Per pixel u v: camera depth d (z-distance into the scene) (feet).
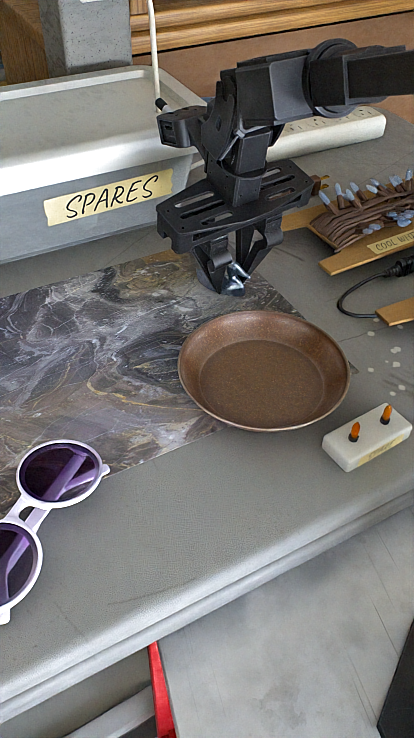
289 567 1.545
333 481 1.608
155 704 2.493
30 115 2.245
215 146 1.702
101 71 2.503
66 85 2.420
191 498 1.563
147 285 2.179
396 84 1.081
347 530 1.583
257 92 1.326
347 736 1.395
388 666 1.504
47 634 1.316
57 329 2.005
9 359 1.902
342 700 1.448
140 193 2.293
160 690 2.394
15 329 2.001
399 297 2.162
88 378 1.851
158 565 1.433
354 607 1.606
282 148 2.825
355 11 3.472
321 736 1.394
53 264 2.263
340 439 1.639
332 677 1.483
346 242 2.263
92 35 2.539
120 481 1.595
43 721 2.944
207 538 1.484
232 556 1.452
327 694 1.456
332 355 1.861
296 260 2.309
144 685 3.066
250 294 2.154
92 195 2.196
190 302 2.116
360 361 1.929
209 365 1.878
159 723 2.643
